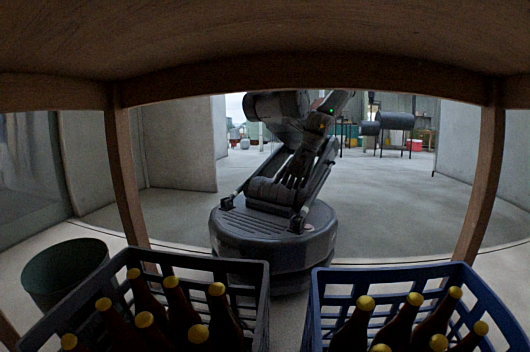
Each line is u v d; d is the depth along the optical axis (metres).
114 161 0.489
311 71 0.371
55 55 0.203
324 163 0.809
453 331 0.240
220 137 4.145
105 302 0.236
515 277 0.388
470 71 0.287
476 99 0.301
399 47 0.284
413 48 0.273
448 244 0.779
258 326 0.227
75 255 0.421
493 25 0.108
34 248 0.720
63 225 1.050
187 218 1.271
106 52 0.264
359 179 2.182
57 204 1.063
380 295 0.334
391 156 4.248
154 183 2.028
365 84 0.357
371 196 1.594
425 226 0.999
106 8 0.150
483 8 0.093
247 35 0.291
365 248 0.870
